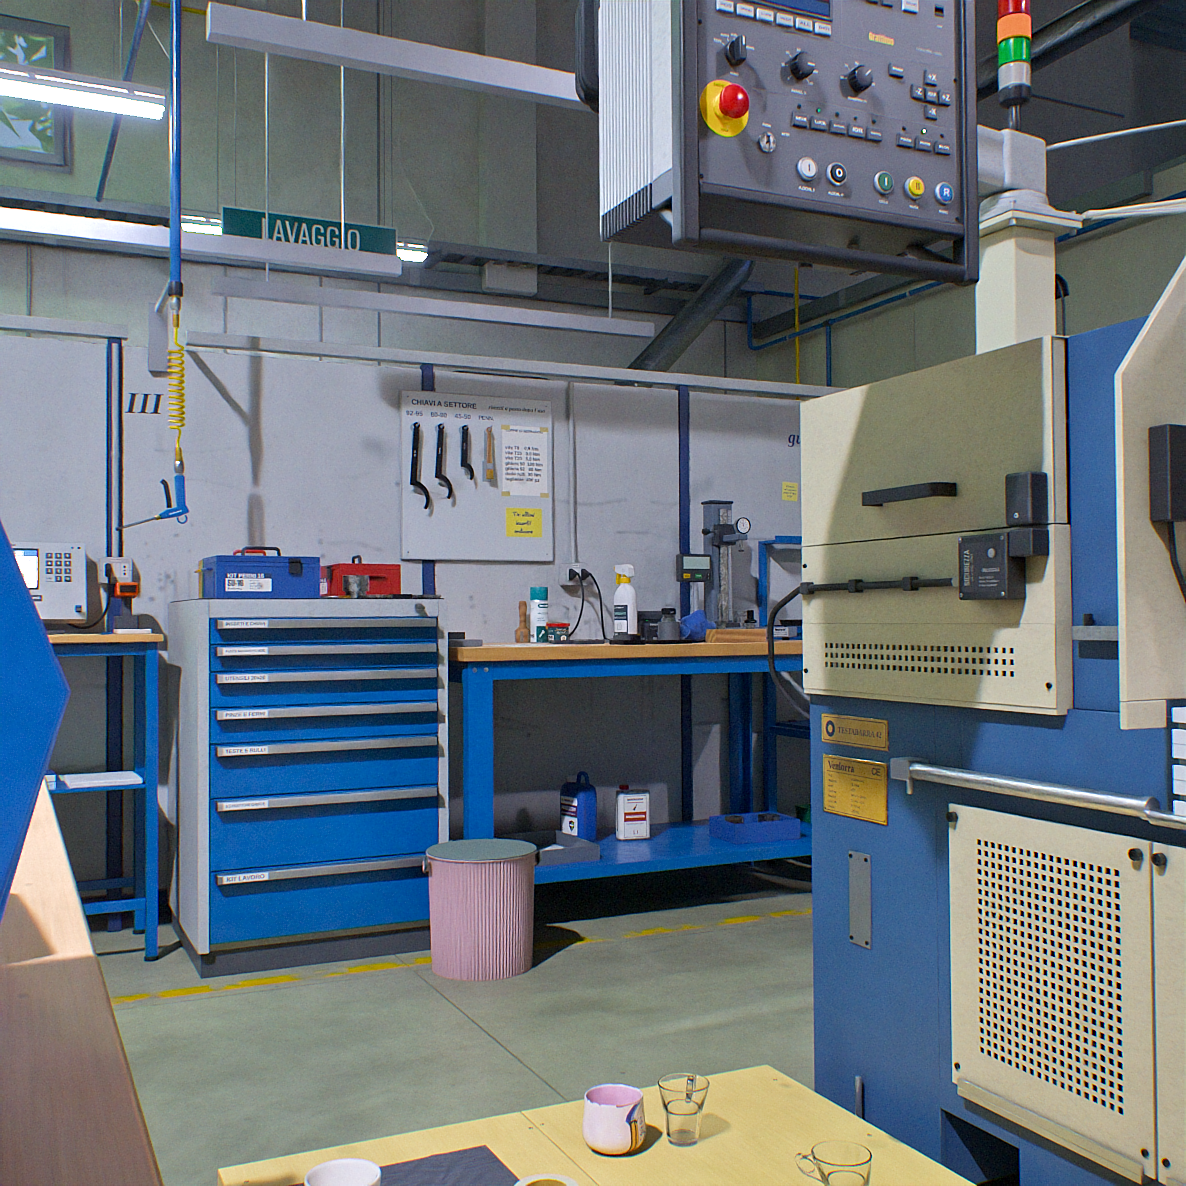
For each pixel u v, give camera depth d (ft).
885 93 5.379
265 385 13.911
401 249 21.905
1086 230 19.359
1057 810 6.088
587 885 15.213
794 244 5.132
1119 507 5.151
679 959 11.896
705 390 27.723
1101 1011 6.332
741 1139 6.767
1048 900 6.067
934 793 6.890
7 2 21.816
